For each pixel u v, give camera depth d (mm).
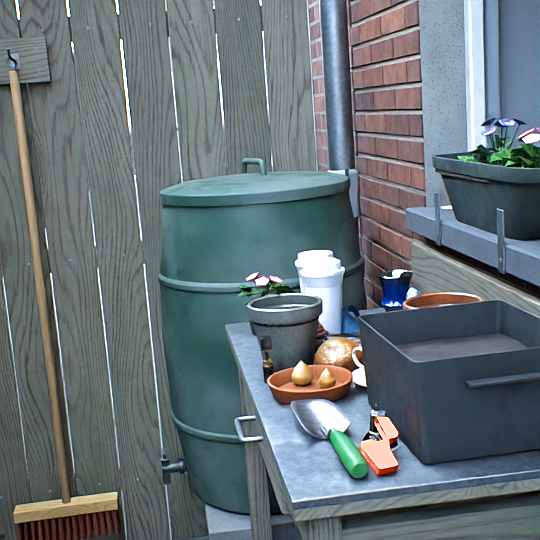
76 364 2693
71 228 2623
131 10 2547
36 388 2686
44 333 2577
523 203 1509
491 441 1226
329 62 2599
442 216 1935
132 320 2694
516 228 1556
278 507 2270
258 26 2604
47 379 2687
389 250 2485
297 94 2653
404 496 1164
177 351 2274
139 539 2813
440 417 1204
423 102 2067
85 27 2536
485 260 1637
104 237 2641
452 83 2069
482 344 1435
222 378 2194
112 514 2788
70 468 2743
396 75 2238
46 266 2630
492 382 1187
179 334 2257
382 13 2333
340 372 1588
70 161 2591
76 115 2572
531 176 1448
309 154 2688
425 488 1165
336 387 1490
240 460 2238
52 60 2538
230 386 2190
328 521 1171
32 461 2722
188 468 2413
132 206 2637
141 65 2575
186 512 2822
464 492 1175
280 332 1656
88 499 2685
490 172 1579
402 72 2184
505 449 1233
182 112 2613
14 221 2596
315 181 2207
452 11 2042
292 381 1604
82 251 2639
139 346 2711
